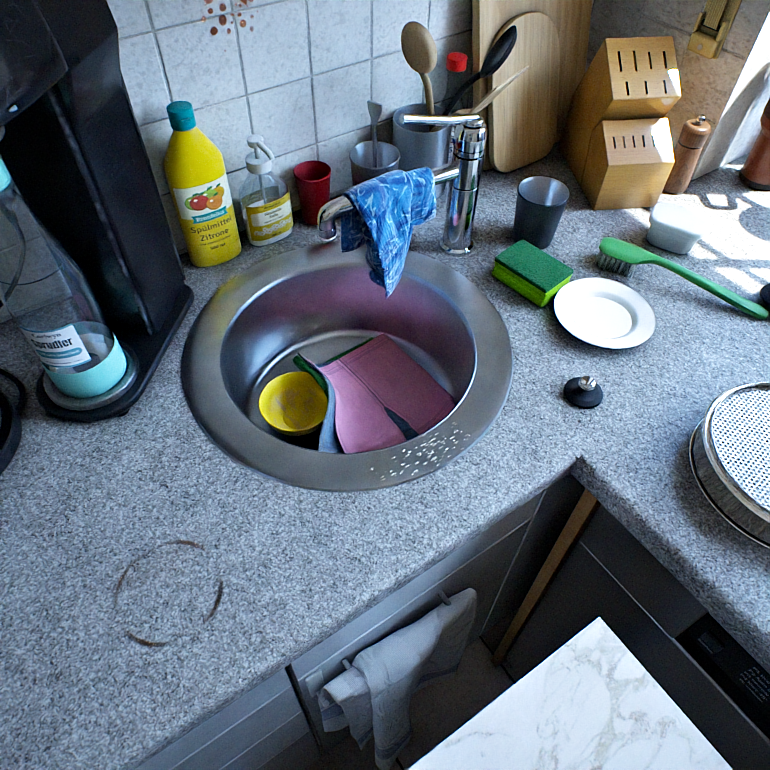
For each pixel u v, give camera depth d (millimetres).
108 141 644
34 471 701
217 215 867
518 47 975
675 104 1054
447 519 668
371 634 789
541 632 1081
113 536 652
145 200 733
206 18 748
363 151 966
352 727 934
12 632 589
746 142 1114
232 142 875
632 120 972
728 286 911
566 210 1026
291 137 926
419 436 734
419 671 851
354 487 689
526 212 910
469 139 803
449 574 821
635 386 789
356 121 975
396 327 1011
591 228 996
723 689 721
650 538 672
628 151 965
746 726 709
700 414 762
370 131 1005
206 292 891
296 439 903
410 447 723
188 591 616
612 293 882
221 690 559
